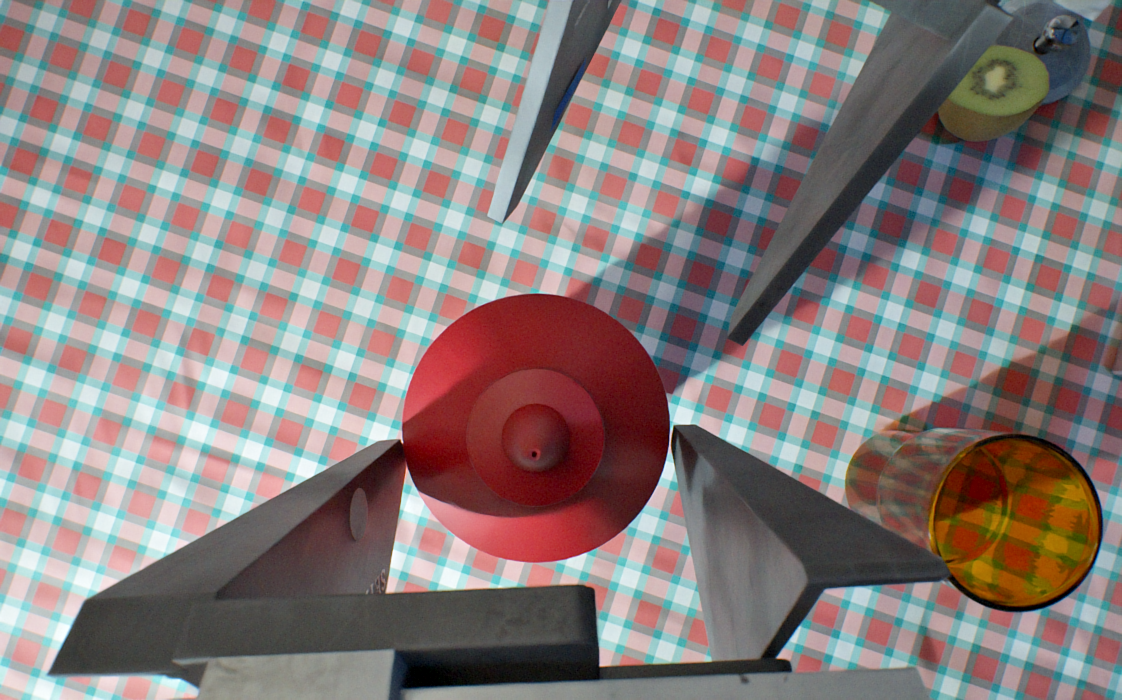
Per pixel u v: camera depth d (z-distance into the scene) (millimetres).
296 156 363
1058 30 346
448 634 73
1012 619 363
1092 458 366
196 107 363
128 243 360
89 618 82
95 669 77
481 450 151
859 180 117
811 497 108
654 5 370
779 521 97
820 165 146
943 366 366
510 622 74
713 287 365
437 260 363
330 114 364
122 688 352
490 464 151
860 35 372
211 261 360
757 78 370
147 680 352
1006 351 367
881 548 86
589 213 365
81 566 353
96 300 358
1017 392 367
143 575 90
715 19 370
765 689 72
